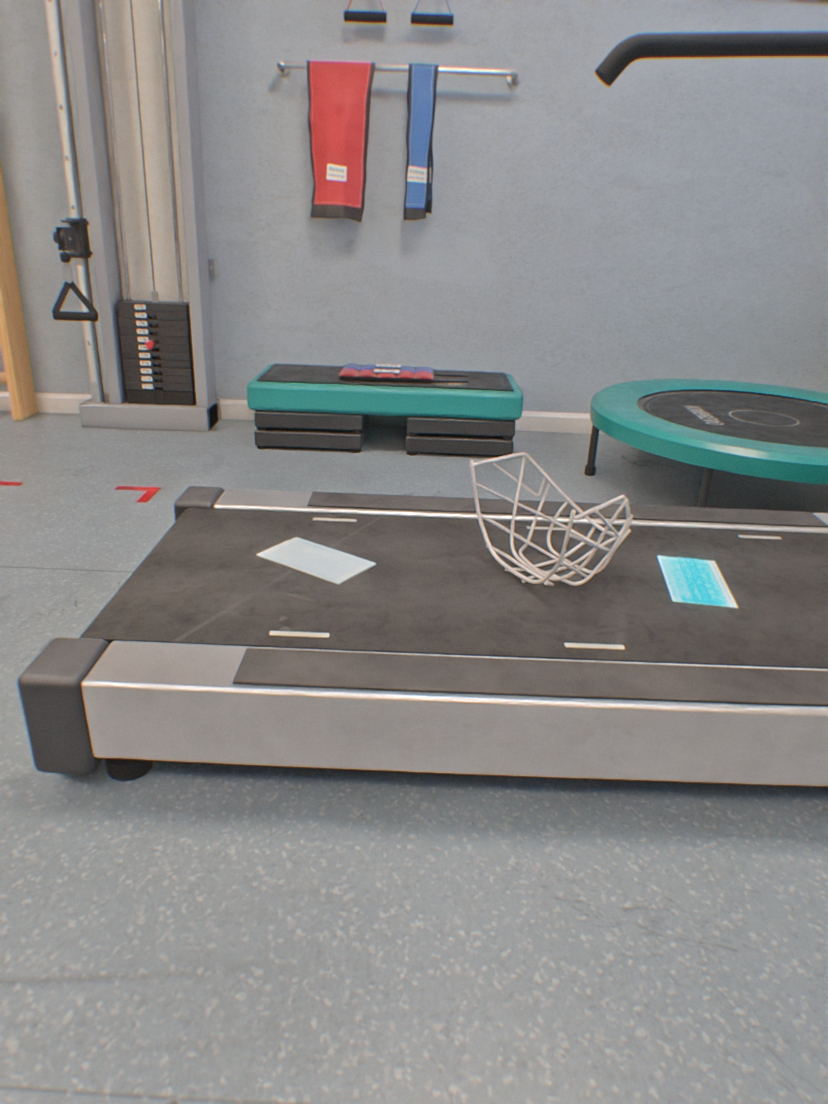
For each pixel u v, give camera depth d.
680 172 2.430
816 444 1.914
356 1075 0.657
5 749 1.040
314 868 0.871
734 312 2.599
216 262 2.529
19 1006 0.701
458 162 2.431
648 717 0.899
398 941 0.785
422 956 0.770
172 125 2.345
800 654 1.026
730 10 2.249
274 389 2.338
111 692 0.899
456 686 0.912
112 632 1.014
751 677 0.953
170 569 1.200
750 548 1.369
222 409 2.756
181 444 2.447
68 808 0.942
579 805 0.983
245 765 1.031
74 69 2.185
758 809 0.985
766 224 2.485
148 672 0.922
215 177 2.461
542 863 0.890
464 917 0.816
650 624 1.090
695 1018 0.716
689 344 2.645
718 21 2.261
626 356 2.666
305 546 1.296
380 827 0.935
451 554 1.294
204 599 1.111
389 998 0.726
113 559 1.623
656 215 2.482
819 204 2.457
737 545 1.380
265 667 0.935
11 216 2.516
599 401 2.200
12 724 1.091
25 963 0.742
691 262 2.538
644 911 0.831
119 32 2.246
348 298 2.606
